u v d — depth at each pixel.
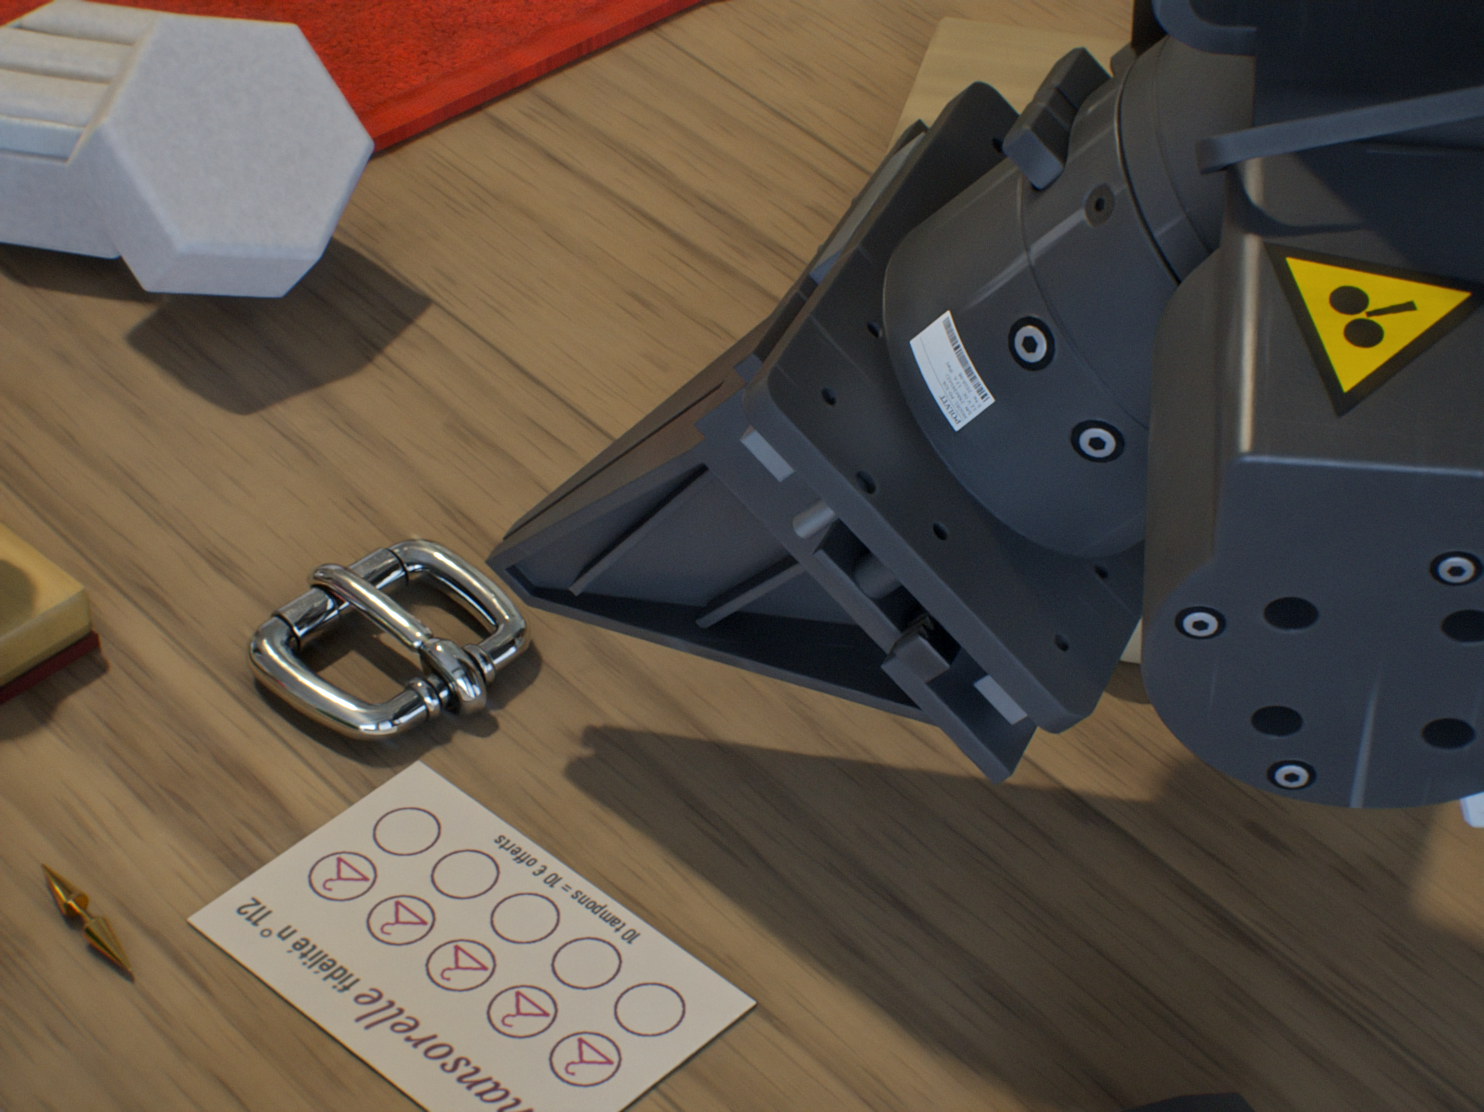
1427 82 0.483
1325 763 0.488
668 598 0.636
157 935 0.625
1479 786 0.488
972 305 0.552
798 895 0.631
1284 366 0.452
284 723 0.665
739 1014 0.609
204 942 0.624
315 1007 0.611
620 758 0.657
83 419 0.733
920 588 0.551
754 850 0.639
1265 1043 0.604
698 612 0.632
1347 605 0.463
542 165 0.799
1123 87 0.542
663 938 0.622
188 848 0.641
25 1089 0.599
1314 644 0.469
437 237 0.779
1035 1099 0.595
